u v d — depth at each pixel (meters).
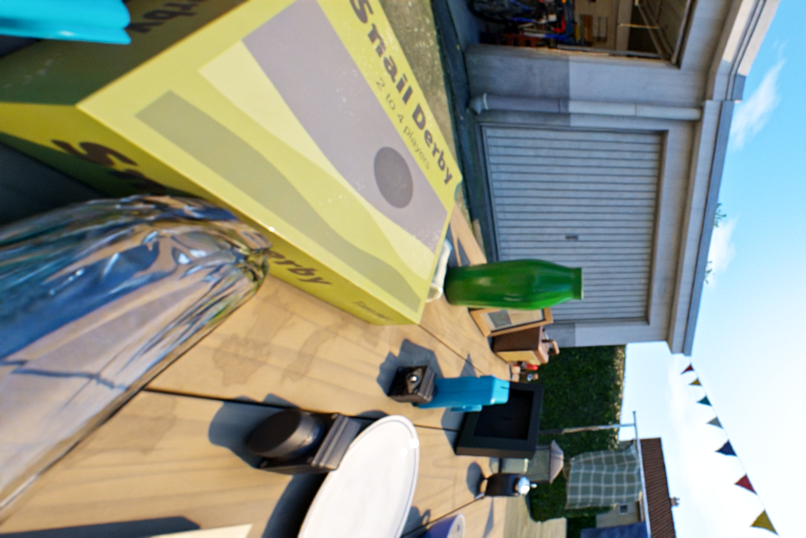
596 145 3.047
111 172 0.148
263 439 0.226
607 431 4.603
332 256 0.243
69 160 0.141
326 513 0.292
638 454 2.154
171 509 0.187
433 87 1.940
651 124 2.886
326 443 0.254
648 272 3.720
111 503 0.163
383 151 0.309
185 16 0.165
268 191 0.194
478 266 0.592
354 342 0.340
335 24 0.250
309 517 0.262
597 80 2.683
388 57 0.320
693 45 2.569
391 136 0.323
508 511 3.730
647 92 2.771
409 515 0.443
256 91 0.187
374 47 0.298
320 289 0.272
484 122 2.832
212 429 0.208
